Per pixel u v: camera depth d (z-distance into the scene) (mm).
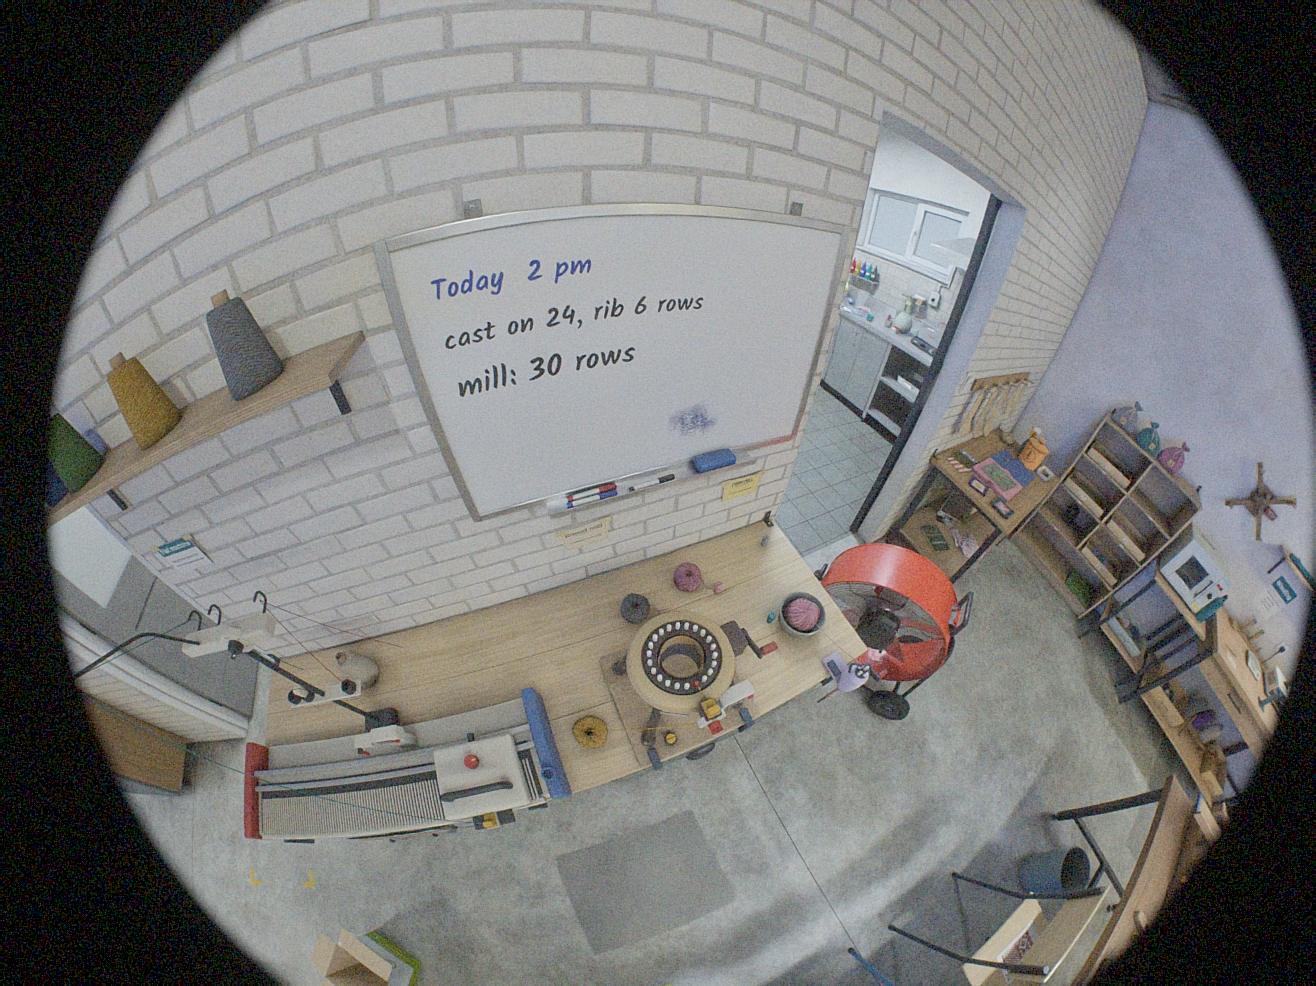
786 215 593
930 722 1417
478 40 231
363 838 448
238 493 439
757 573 1203
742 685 714
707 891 930
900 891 851
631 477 910
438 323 486
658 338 690
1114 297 1283
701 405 855
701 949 747
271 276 295
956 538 2055
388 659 853
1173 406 1096
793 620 1020
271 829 352
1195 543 895
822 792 1226
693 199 532
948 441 1779
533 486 801
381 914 606
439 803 563
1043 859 700
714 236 584
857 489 2624
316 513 576
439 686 832
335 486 568
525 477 775
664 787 1248
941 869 884
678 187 508
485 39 234
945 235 2419
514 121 340
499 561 934
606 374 697
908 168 2316
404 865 801
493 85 289
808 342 854
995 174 665
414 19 170
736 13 298
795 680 943
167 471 309
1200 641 839
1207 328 746
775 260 663
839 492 2587
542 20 241
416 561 796
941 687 1547
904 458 1823
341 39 139
